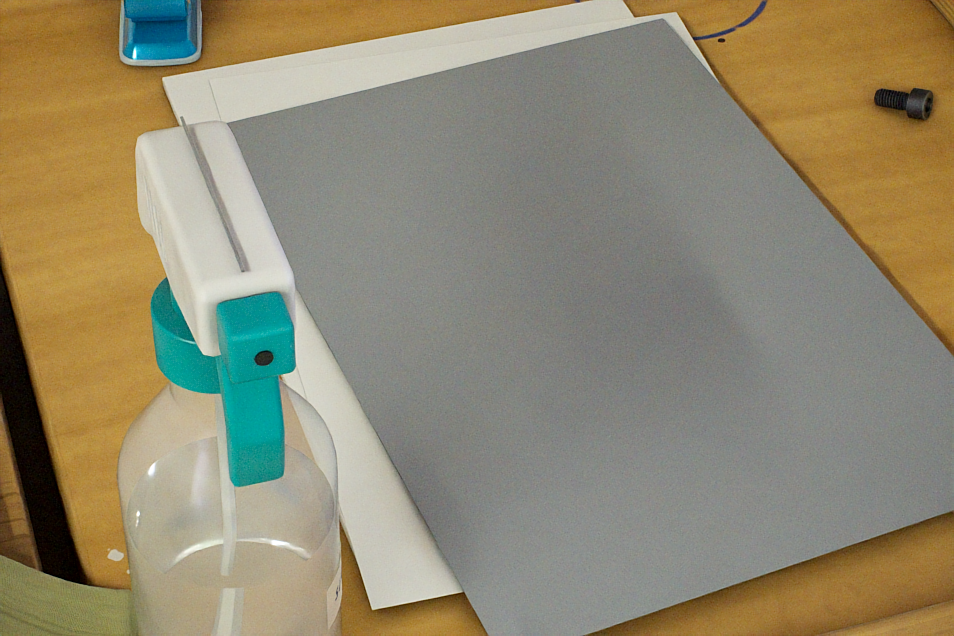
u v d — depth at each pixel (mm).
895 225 820
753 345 754
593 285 776
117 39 896
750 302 771
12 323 1154
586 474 705
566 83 868
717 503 697
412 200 810
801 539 686
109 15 909
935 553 694
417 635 662
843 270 785
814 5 931
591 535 685
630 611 662
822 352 752
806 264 787
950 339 772
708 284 777
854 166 846
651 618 670
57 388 739
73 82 872
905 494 702
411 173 822
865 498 700
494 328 757
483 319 761
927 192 835
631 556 679
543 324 760
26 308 769
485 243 792
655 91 865
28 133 846
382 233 795
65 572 1308
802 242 797
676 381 739
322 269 779
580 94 862
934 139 861
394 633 662
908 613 645
